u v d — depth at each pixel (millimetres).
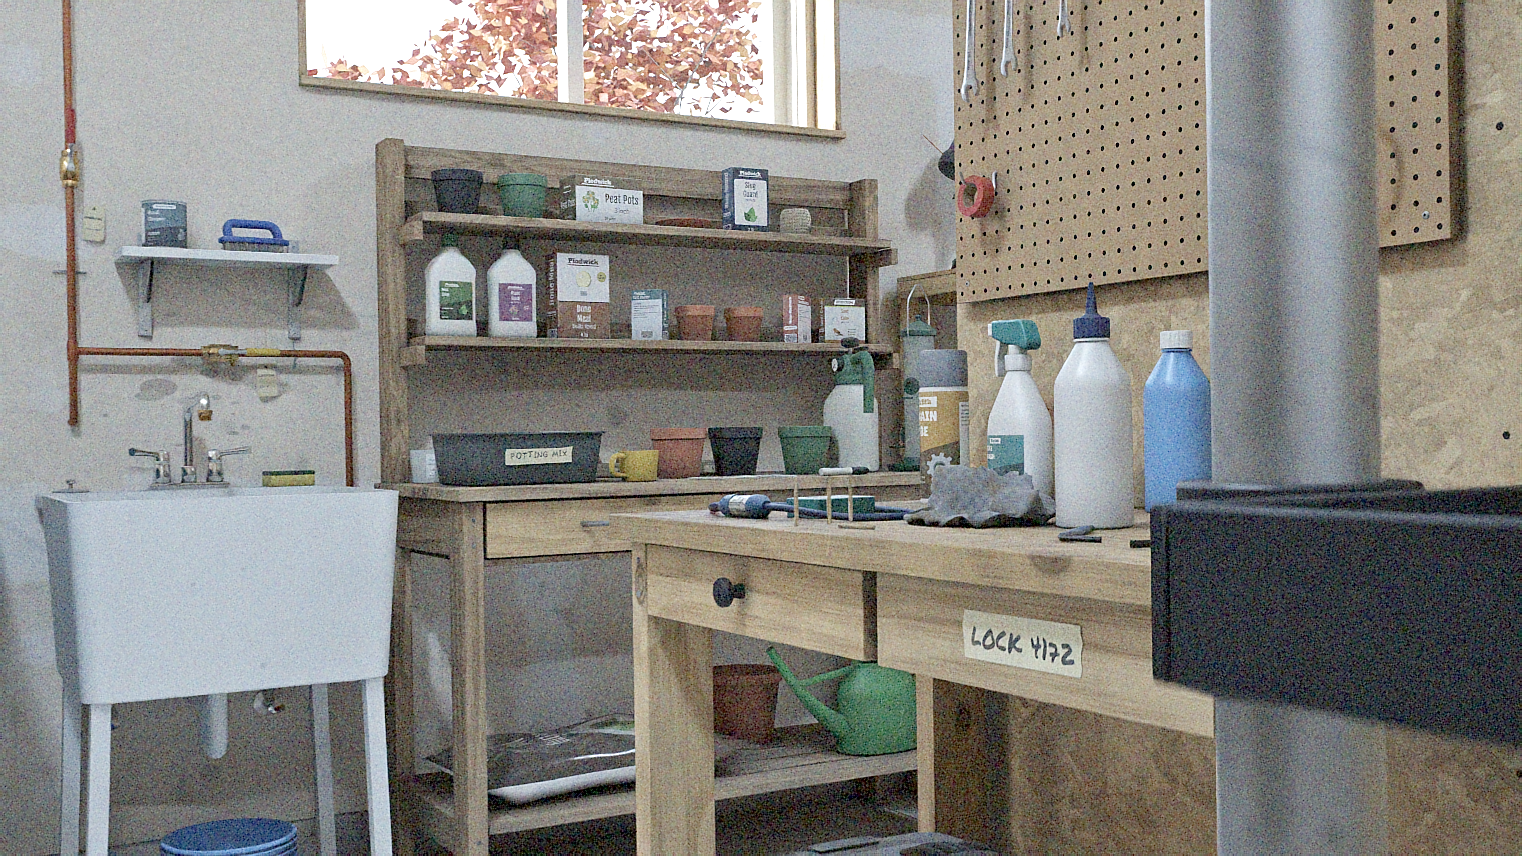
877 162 4021
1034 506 1467
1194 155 1714
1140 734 1832
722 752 3220
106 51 3069
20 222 2988
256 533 2630
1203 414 1640
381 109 3352
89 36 3053
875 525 1533
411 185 3385
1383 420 1530
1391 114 1491
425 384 3399
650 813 1801
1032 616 1197
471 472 2936
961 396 1970
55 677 3016
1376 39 1505
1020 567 1177
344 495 2703
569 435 3027
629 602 3650
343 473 3305
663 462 3276
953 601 1285
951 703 2027
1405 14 1476
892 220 4045
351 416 3273
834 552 1406
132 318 3091
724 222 3635
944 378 1964
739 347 3535
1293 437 279
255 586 2634
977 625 1257
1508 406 1413
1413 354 1499
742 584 1596
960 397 1969
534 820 2922
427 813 3063
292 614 2668
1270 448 281
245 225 3119
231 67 3192
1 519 2969
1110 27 1827
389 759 3280
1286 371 279
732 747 3235
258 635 2641
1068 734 1944
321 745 3121
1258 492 275
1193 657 227
